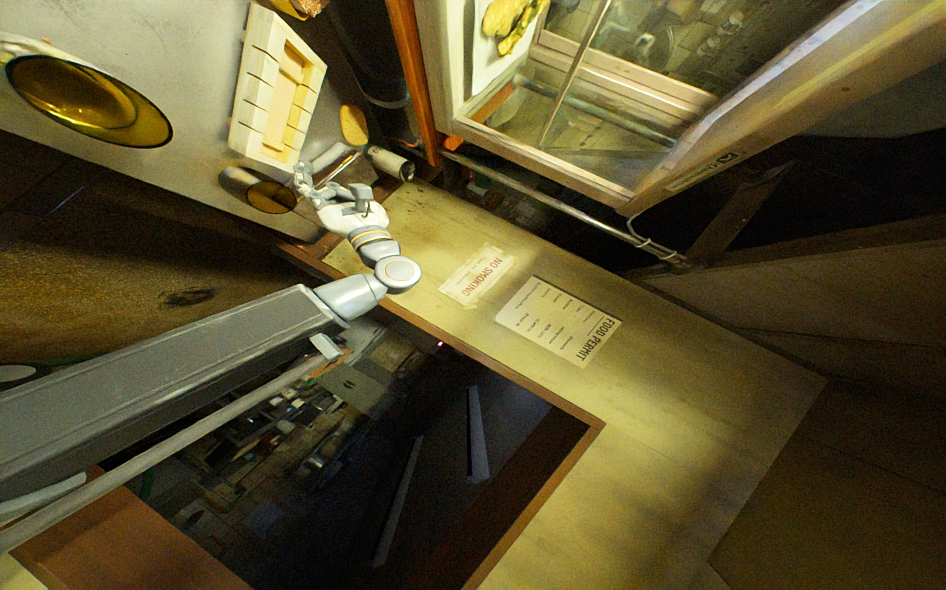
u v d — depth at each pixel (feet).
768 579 1.249
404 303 1.792
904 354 1.049
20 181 1.997
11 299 2.445
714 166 0.740
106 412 0.413
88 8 0.589
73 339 3.132
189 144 0.908
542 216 10.129
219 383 0.532
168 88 0.773
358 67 1.651
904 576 1.012
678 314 1.717
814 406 1.573
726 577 1.354
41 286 2.544
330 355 0.637
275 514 5.973
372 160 1.598
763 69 0.917
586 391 1.644
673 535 1.477
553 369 1.676
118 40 0.649
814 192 1.366
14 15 0.533
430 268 1.834
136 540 1.790
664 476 1.536
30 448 0.367
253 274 4.713
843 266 0.809
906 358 1.065
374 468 8.720
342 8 1.323
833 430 1.440
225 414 0.510
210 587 1.762
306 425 8.381
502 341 1.720
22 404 0.393
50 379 0.421
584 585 1.446
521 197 10.021
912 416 1.270
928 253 0.648
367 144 1.564
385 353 11.225
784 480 1.446
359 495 7.508
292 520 6.039
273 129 1.030
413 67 0.915
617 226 4.297
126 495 1.977
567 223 9.642
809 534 1.252
